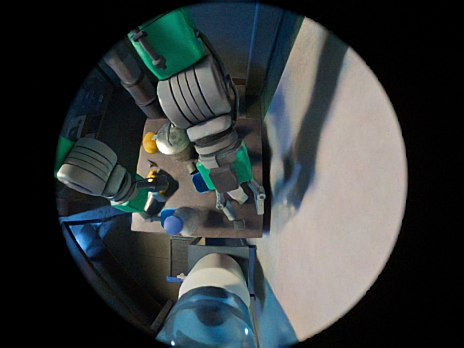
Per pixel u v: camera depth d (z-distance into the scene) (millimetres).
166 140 447
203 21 876
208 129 170
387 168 112
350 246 154
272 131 530
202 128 171
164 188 271
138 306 1003
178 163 545
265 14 723
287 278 335
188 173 538
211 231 501
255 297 691
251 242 937
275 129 493
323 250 210
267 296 485
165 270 1222
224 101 145
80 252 821
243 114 1518
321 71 211
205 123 170
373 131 127
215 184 187
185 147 452
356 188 154
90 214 1298
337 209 187
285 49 748
